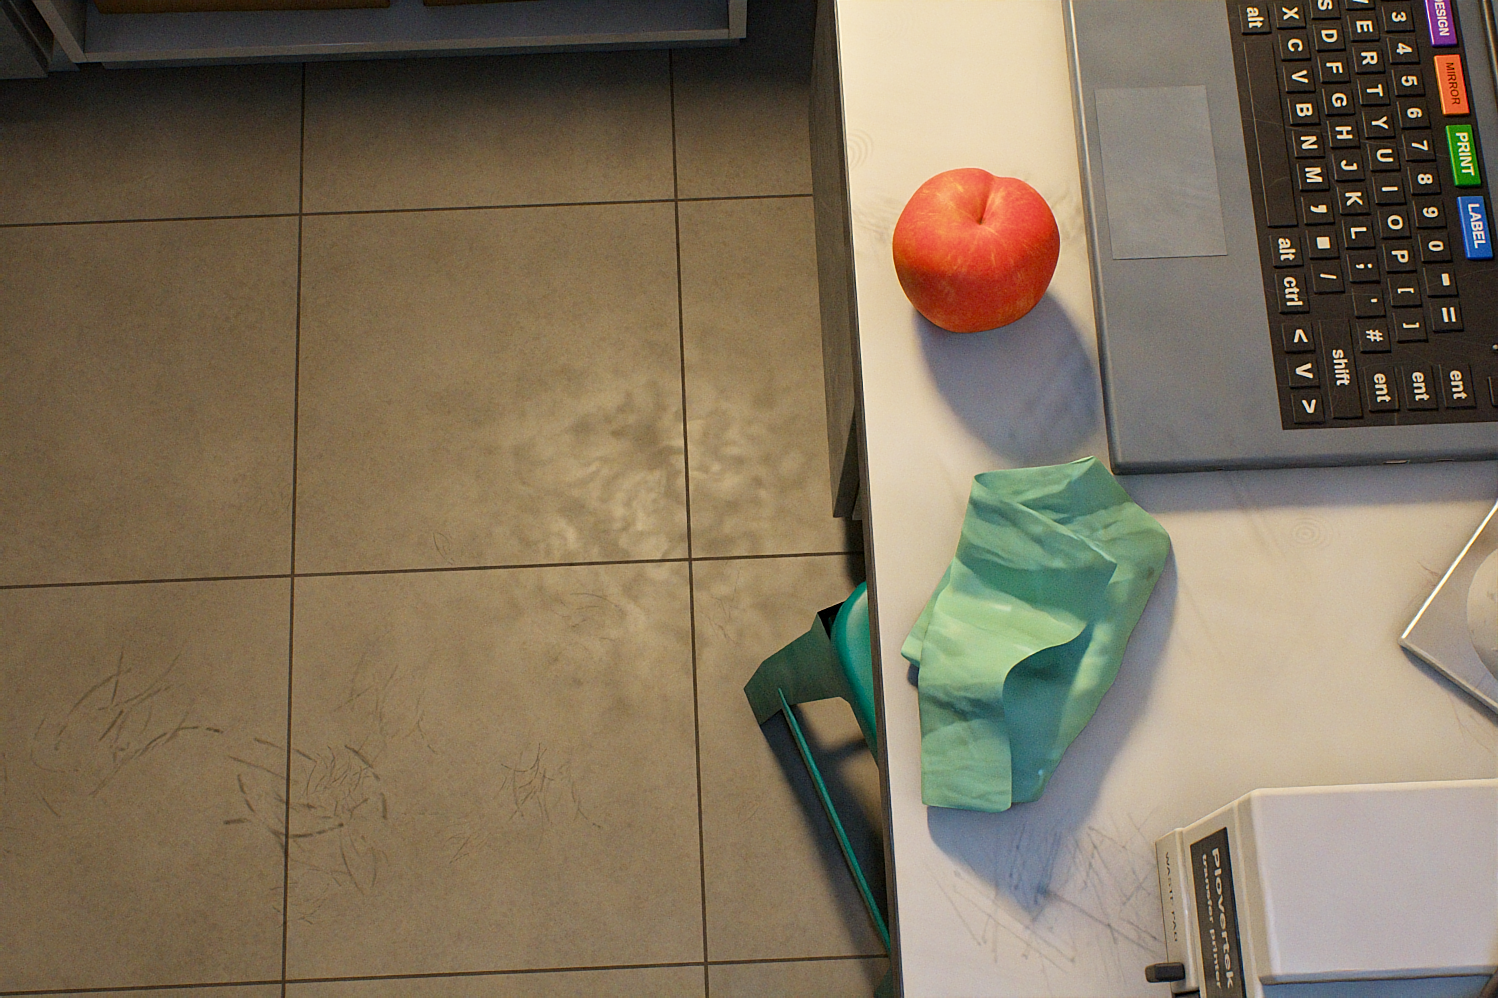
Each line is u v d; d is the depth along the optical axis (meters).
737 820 1.813
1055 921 0.902
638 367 1.944
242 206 1.994
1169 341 0.966
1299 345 0.964
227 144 2.014
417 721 1.840
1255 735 0.927
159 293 1.966
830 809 1.641
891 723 0.929
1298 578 0.949
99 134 2.018
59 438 1.921
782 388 1.937
